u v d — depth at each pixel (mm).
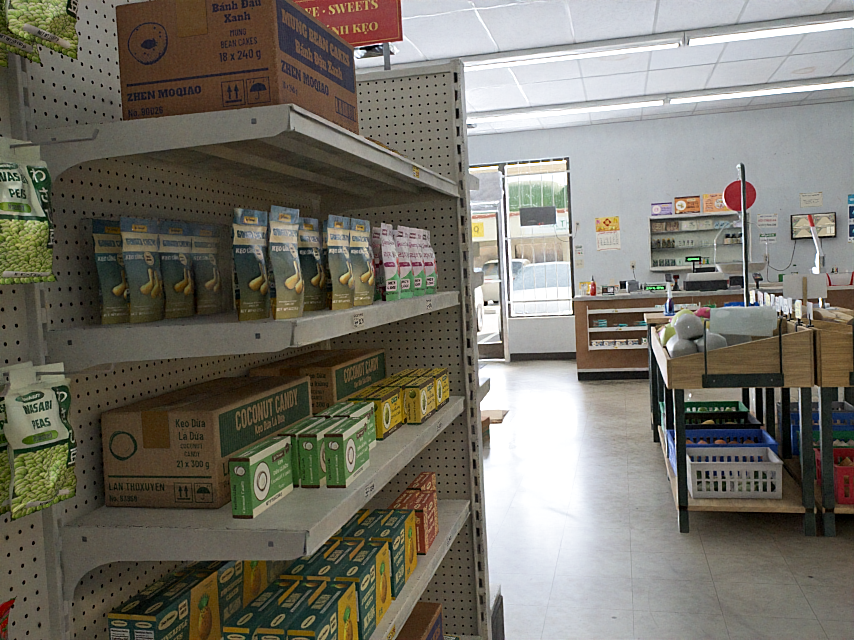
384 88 2389
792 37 6756
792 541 3555
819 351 3547
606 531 3804
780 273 10071
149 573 1529
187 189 1714
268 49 1175
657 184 10336
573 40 6472
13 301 1214
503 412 6964
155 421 1326
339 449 1396
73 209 1355
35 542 1241
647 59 7221
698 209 10110
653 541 3639
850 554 3373
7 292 1203
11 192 1057
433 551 1949
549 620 2886
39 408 1094
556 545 3649
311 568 1521
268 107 1145
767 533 3671
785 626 2754
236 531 1200
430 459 2432
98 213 1419
